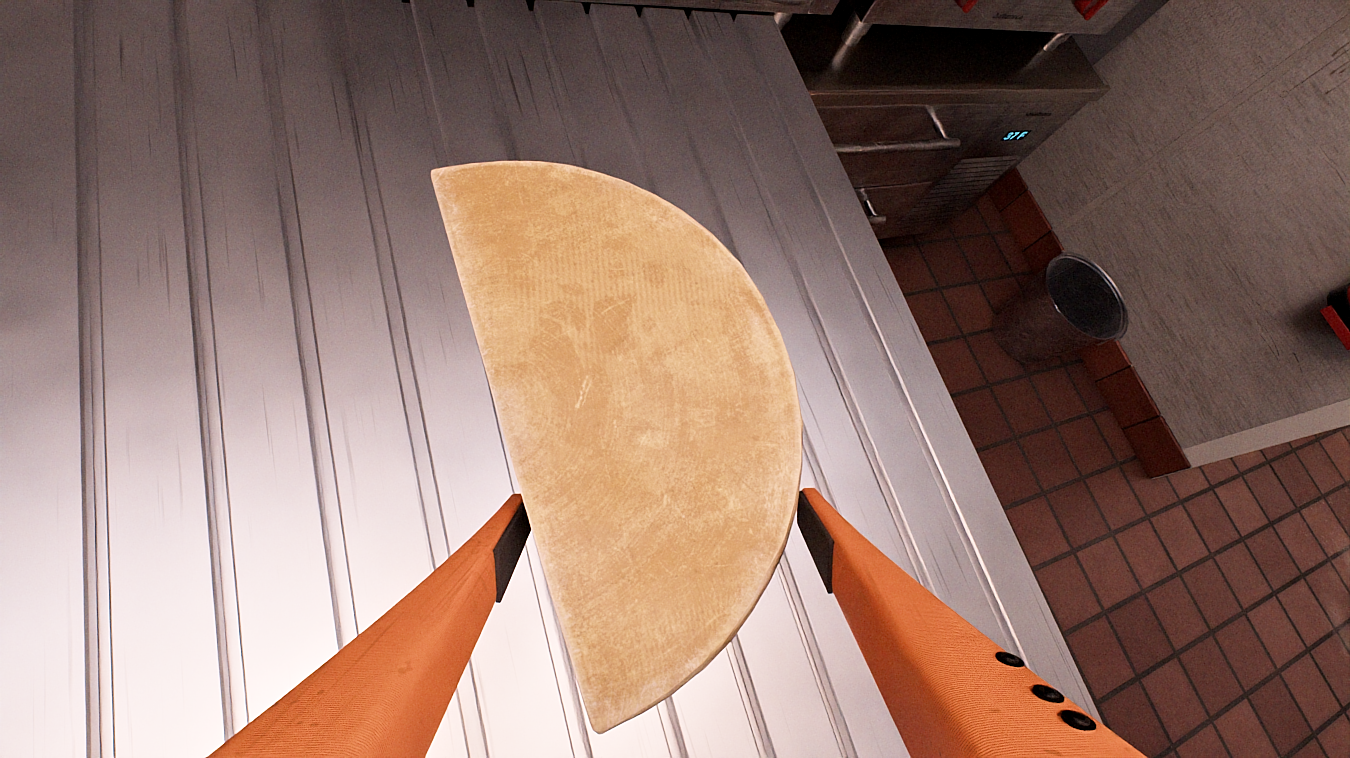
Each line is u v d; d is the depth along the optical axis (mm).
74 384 367
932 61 1207
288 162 475
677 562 140
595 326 155
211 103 462
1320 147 1399
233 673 348
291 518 375
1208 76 1553
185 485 365
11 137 410
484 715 366
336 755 74
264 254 431
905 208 1588
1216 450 1681
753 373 154
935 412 559
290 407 398
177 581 346
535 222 164
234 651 352
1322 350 1457
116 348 381
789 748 411
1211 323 1641
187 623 340
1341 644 1818
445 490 407
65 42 446
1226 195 1564
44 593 327
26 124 416
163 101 451
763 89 673
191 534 356
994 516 534
